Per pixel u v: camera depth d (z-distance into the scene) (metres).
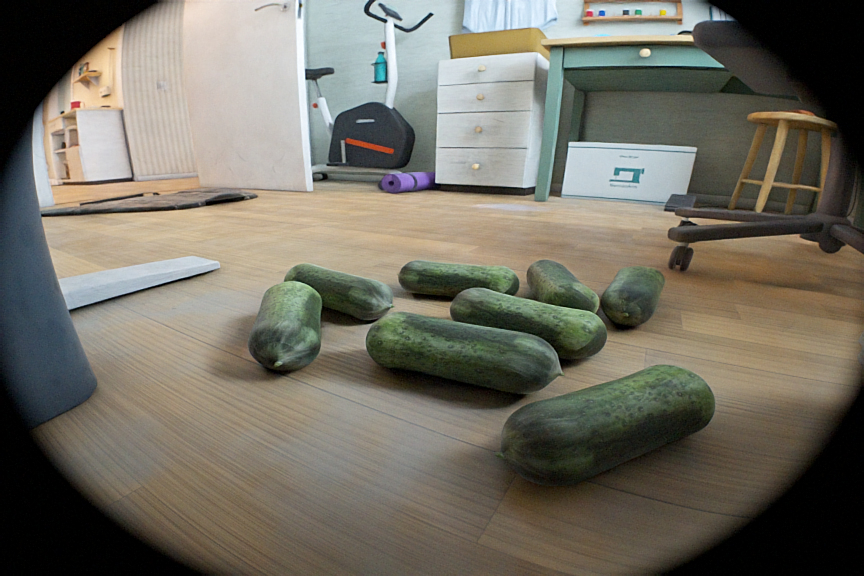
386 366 0.289
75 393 0.230
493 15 1.731
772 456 0.198
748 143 1.523
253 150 1.776
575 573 0.138
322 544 0.153
